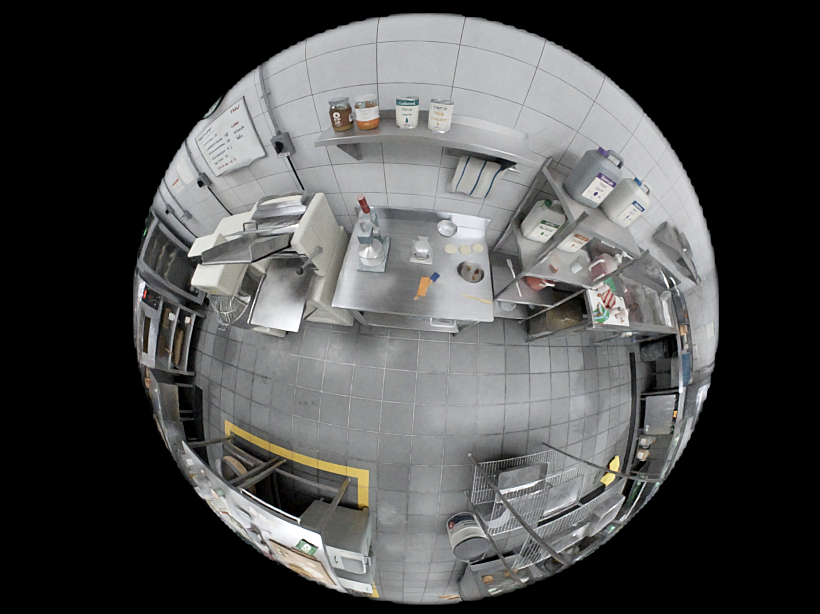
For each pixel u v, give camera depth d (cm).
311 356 154.2
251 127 38.9
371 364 157.8
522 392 159.1
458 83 38.2
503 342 174.4
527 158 49.2
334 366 153.8
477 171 71.2
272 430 124.6
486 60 26.3
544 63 18.9
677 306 115.2
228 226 83.5
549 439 143.2
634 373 175.7
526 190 83.1
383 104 47.7
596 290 104.1
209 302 155.9
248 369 140.4
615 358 178.4
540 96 35.0
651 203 53.2
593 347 180.9
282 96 31.7
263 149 54.0
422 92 43.1
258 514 39.9
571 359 173.7
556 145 53.9
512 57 21.8
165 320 81.2
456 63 29.8
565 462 133.2
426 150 69.5
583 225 51.6
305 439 127.7
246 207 90.6
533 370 167.0
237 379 134.4
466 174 73.9
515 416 150.9
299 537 40.7
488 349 171.0
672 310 118.0
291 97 34.2
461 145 48.8
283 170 71.5
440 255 106.5
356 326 167.8
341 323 149.8
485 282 103.1
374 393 149.7
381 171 81.1
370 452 131.6
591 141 44.0
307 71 24.5
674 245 53.5
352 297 93.5
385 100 46.0
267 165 65.1
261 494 80.1
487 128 54.7
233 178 63.8
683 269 81.9
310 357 153.8
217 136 29.8
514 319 183.6
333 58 22.4
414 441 138.5
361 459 128.4
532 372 166.3
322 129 54.7
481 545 73.6
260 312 86.4
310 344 157.7
